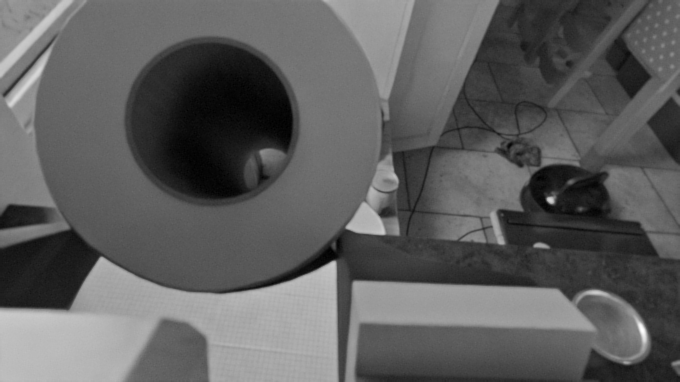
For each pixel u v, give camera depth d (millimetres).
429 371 63
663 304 458
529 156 1901
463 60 1416
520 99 2268
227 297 406
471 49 1388
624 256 496
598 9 1766
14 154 453
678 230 1762
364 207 927
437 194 1741
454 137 1994
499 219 1475
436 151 1915
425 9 1201
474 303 66
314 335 391
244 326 389
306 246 105
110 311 384
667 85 1456
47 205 519
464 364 63
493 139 2019
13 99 623
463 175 1832
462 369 63
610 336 395
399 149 1701
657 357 417
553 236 1438
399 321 60
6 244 85
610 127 1782
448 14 1252
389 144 1232
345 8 1157
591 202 1573
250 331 387
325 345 386
